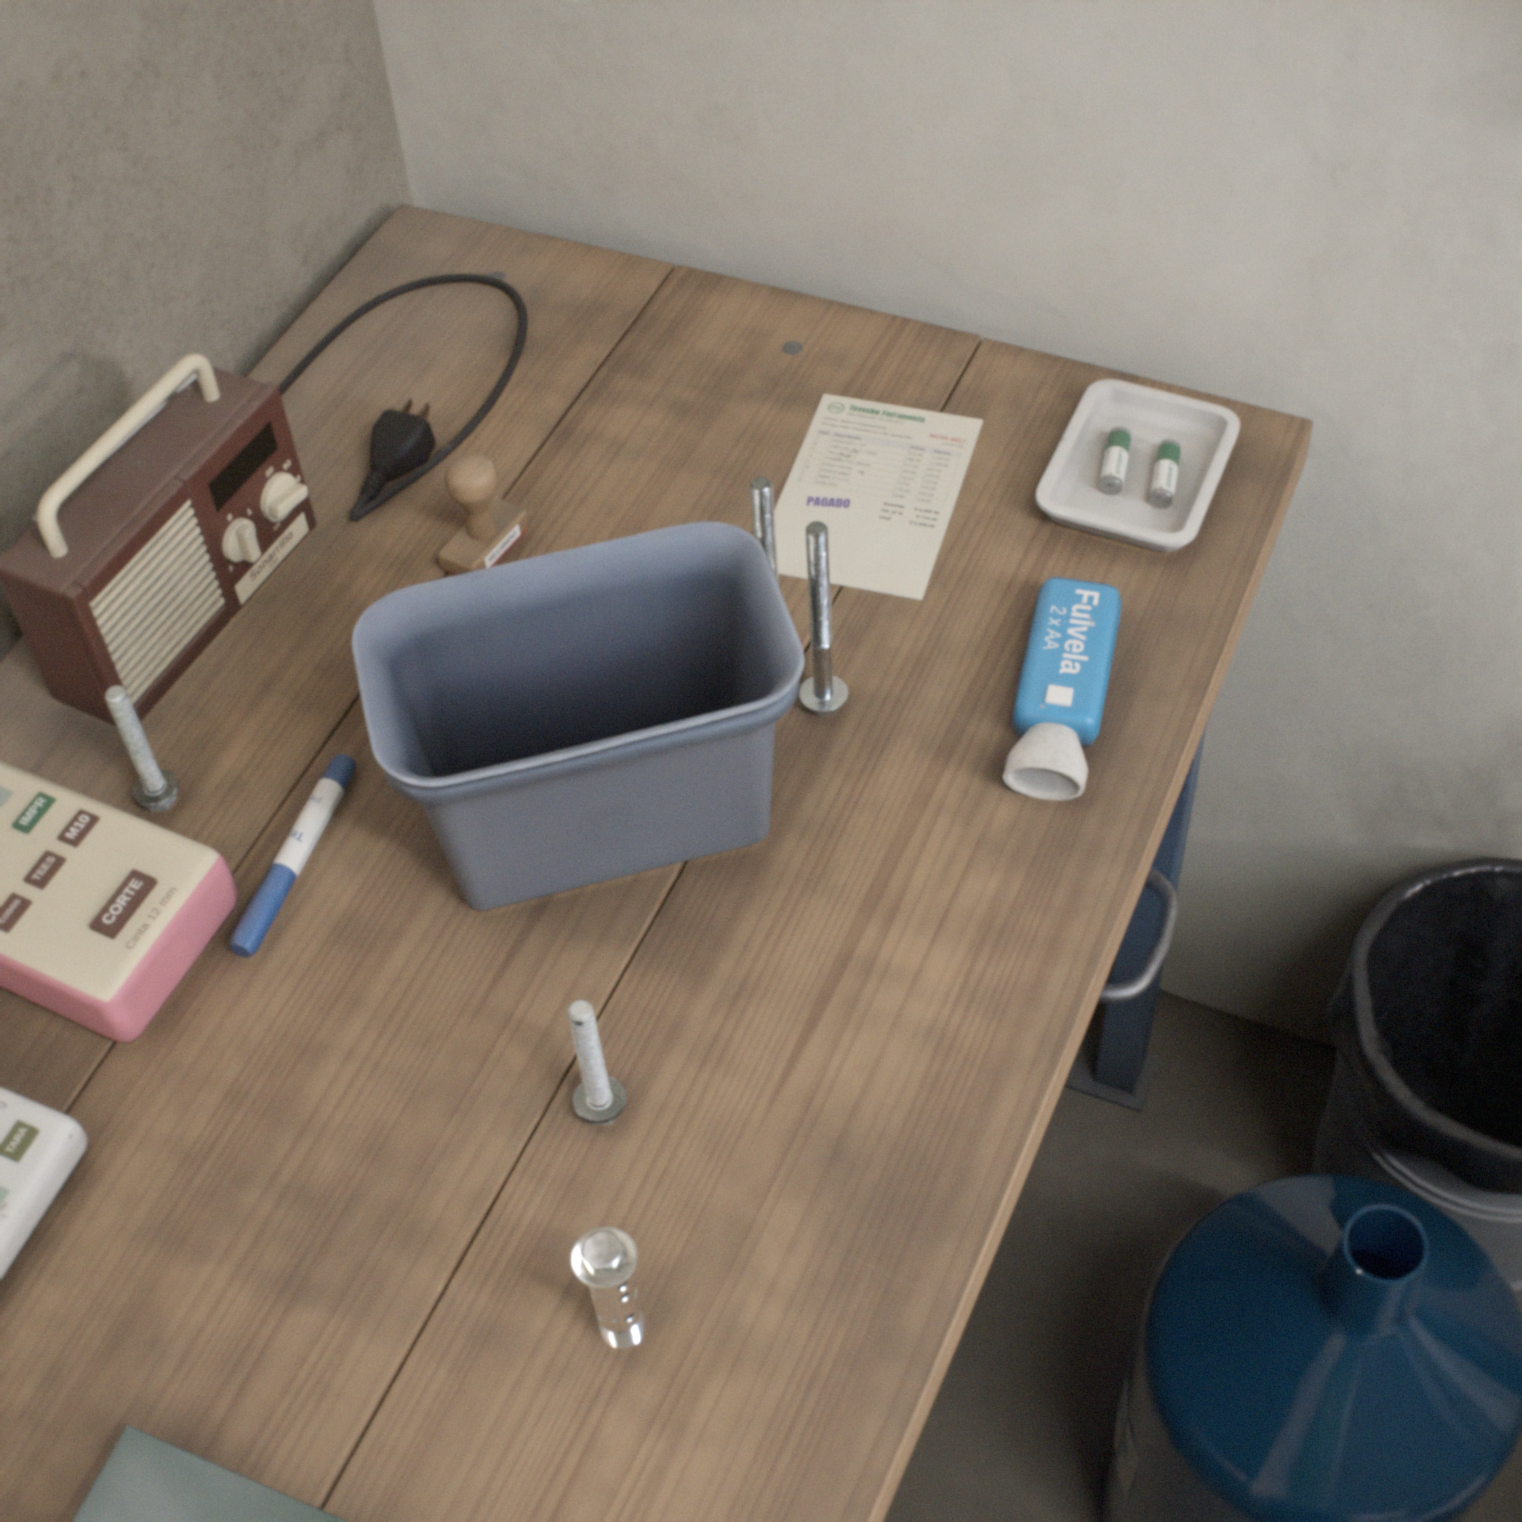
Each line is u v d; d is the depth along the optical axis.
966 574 1.227
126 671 1.157
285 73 1.349
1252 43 1.168
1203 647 1.182
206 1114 1.017
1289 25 1.149
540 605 1.061
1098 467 1.275
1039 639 1.155
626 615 1.078
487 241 1.461
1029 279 1.369
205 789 1.151
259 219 1.375
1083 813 1.110
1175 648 1.182
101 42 1.168
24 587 1.110
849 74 1.305
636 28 1.346
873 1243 0.957
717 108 1.369
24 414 1.209
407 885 1.102
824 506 1.268
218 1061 1.036
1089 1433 1.649
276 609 1.237
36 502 1.244
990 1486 1.625
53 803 1.087
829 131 1.346
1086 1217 1.773
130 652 1.155
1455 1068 1.692
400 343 1.392
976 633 1.197
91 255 1.222
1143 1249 1.751
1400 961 1.576
